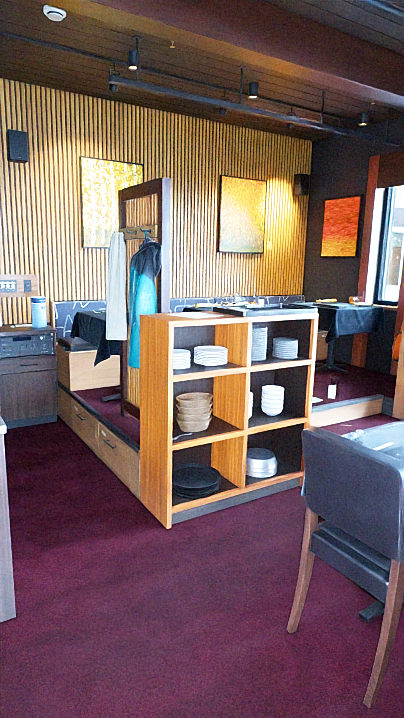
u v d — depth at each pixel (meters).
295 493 3.265
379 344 5.541
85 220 4.653
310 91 4.255
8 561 2.027
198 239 5.398
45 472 3.503
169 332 2.559
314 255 6.159
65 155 4.483
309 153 6.005
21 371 4.265
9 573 2.040
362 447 1.660
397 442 2.208
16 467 3.576
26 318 4.590
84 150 4.578
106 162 4.653
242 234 5.647
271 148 5.693
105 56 3.609
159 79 4.047
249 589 2.300
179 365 2.762
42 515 2.920
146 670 1.835
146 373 2.851
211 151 5.274
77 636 1.992
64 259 4.660
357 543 1.874
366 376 5.205
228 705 1.697
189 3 2.562
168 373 2.604
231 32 2.721
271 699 1.724
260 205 5.704
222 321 2.727
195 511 2.926
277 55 2.909
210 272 5.563
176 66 3.767
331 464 1.768
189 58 3.613
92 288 4.875
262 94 4.357
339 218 5.701
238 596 2.250
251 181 5.573
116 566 2.451
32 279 4.526
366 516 1.685
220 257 5.596
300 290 6.362
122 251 3.340
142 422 2.969
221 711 1.674
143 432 2.969
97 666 1.848
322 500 1.869
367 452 1.621
